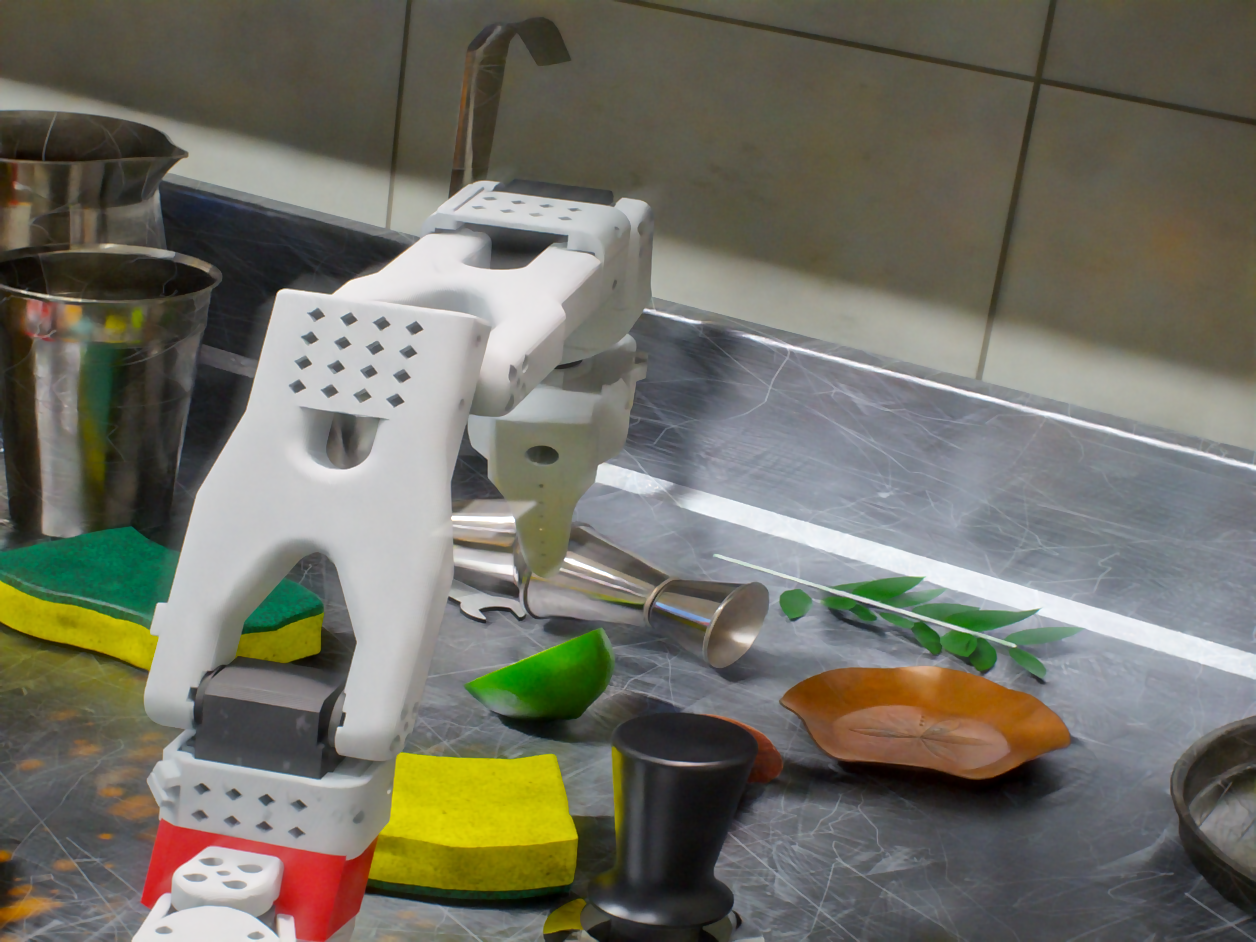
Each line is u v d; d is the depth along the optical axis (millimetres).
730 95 1235
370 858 798
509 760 959
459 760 955
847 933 912
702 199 1260
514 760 959
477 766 952
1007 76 1156
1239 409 1142
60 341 1136
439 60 1321
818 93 1210
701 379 1257
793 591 1182
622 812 853
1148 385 1162
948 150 1182
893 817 994
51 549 1110
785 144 1227
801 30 1205
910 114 1187
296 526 754
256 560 756
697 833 849
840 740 1049
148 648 1055
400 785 934
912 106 1185
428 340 752
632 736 849
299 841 762
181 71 1417
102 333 1134
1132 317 1157
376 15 1335
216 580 757
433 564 749
